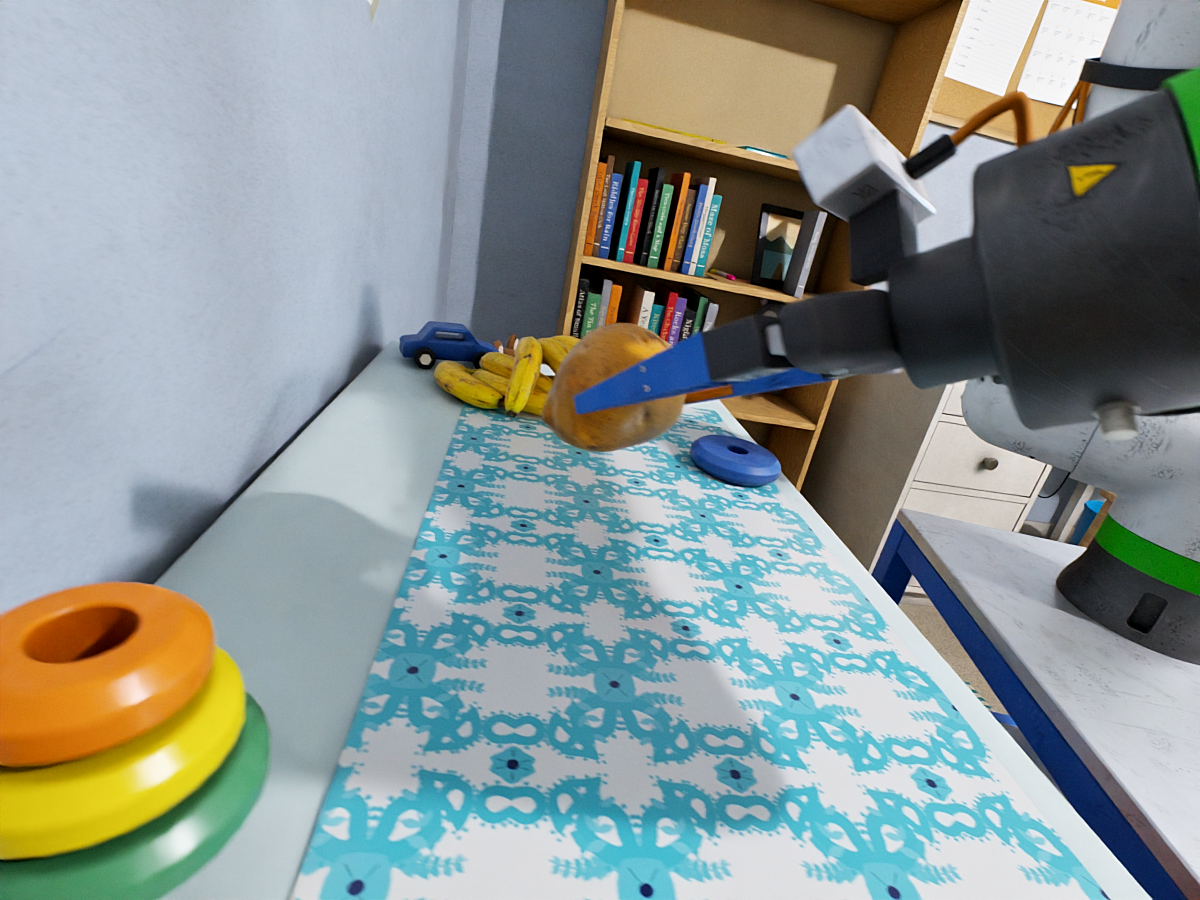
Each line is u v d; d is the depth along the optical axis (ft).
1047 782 1.246
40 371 0.971
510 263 5.913
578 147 5.567
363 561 1.480
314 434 2.074
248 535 1.486
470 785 0.983
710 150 4.803
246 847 0.839
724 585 1.686
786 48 5.356
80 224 1.015
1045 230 0.588
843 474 6.152
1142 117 0.568
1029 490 5.372
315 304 2.216
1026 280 0.599
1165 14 1.448
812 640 1.529
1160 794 1.350
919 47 4.989
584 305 5.214
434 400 2.607
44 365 0.978
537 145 5.525
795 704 1.304
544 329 6.208
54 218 0.958
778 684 1.352
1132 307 0.558
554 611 1.436
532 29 5.166
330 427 2.151
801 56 5.393
